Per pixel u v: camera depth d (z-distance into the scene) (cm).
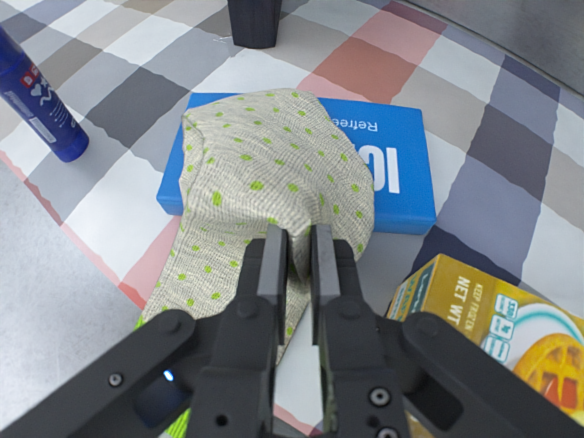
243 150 12.4
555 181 21.4
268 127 14.8
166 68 25.1
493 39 28.4
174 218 19.4
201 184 11.1
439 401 7.4
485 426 5.5
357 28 27.8
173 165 18.3
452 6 28.2
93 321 16.6
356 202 14.8
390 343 7.4
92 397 5.3
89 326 16.5
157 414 7.0
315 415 15.0
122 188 20.2
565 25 22.7
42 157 21.3
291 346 16.5
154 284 17.6
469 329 11.1
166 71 25.0
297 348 16.5
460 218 19.8
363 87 24.3
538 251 18.9
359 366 6.4
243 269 9.7
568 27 22.7
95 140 21.9
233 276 16.2
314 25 27.8
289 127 15.6
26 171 20.8
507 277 18.2
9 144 22.0
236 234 13.9
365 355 6.6
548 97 25.5
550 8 22.5
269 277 8.9
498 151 22.2
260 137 13.8
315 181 13.0
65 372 15.2
